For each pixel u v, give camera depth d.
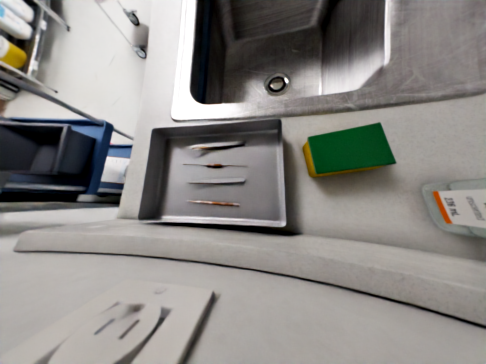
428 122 0.228
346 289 0.126
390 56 0.254
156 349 0.064
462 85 0.229
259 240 0.166
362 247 0.178
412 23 0.259
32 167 0.902
